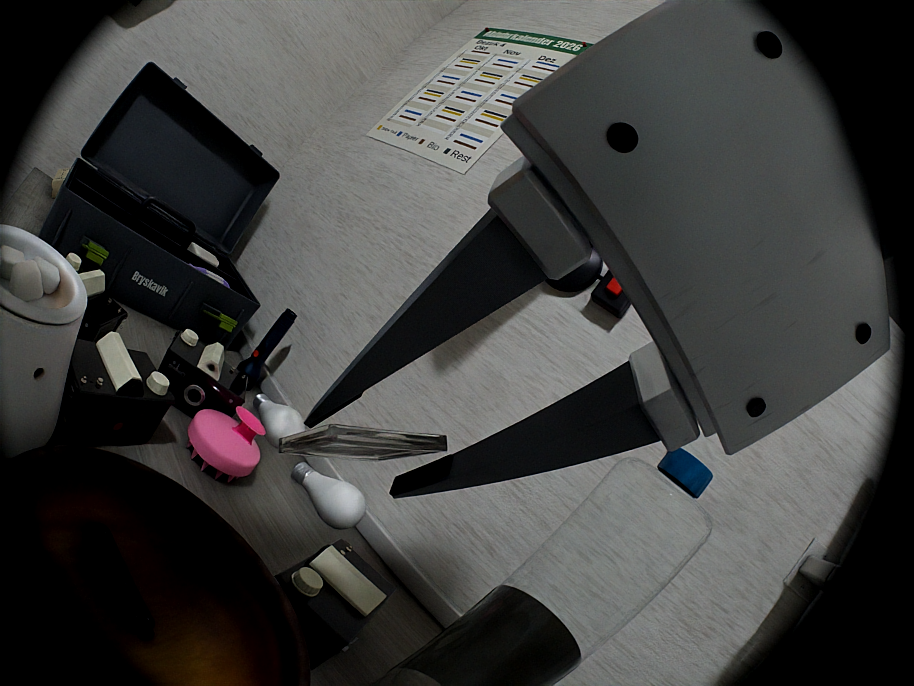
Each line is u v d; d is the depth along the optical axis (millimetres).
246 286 690
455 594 417
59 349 154
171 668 134
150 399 288
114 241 411
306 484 462
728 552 308
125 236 420
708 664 260
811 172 57
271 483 435
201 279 543
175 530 208
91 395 224
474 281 99
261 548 323
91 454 161
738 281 75
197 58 598
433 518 464
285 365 652
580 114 67
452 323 107
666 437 107
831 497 266
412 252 620
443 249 597
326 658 218
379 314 604
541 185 80
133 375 265
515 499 434
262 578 200
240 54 657
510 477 136
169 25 505
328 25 738
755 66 50
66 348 163
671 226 74
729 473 341
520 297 519
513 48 719
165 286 505
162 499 204
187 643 159
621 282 94
